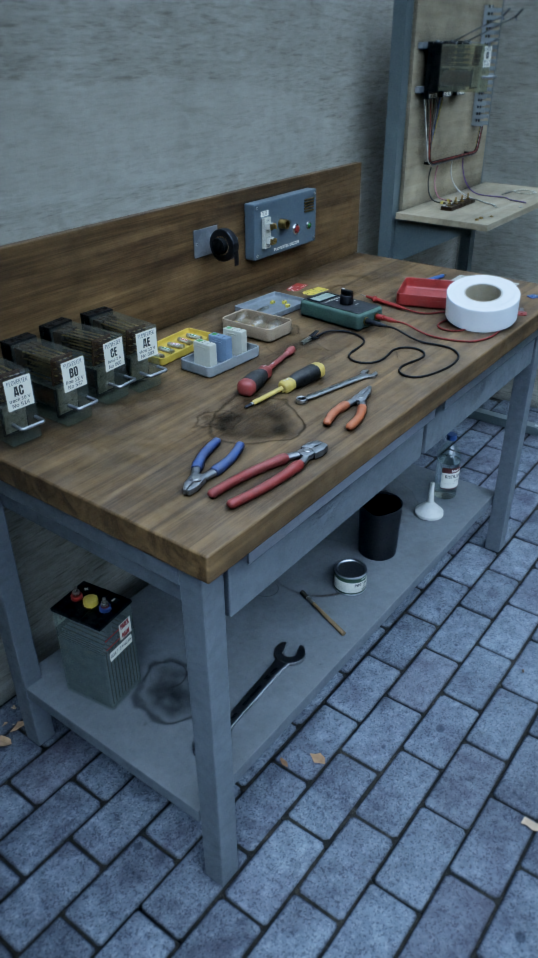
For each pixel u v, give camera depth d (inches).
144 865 55.87
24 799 60.92
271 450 45.87
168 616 69.33
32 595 68.60
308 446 45.25
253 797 60.96
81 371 48.03
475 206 90.06
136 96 60.81
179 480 42.89
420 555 77.05
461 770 62.94
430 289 73.35
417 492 87.59
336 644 65.96
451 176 93.73
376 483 54.25
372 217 96.47
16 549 65.37
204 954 50.39
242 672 63.17
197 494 41.57
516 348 67.64
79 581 73.10
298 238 74.94
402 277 77.96
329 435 47.50
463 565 87.13
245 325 62.30
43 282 53.64
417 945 50.77
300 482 42.58
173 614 69.57
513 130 107.86
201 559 36.89
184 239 63.76
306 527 47.56
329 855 56.52
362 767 63.31
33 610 69.28
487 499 86.14
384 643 76.24
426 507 82.66
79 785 62.25
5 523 54.72
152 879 54.92
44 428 48.72
